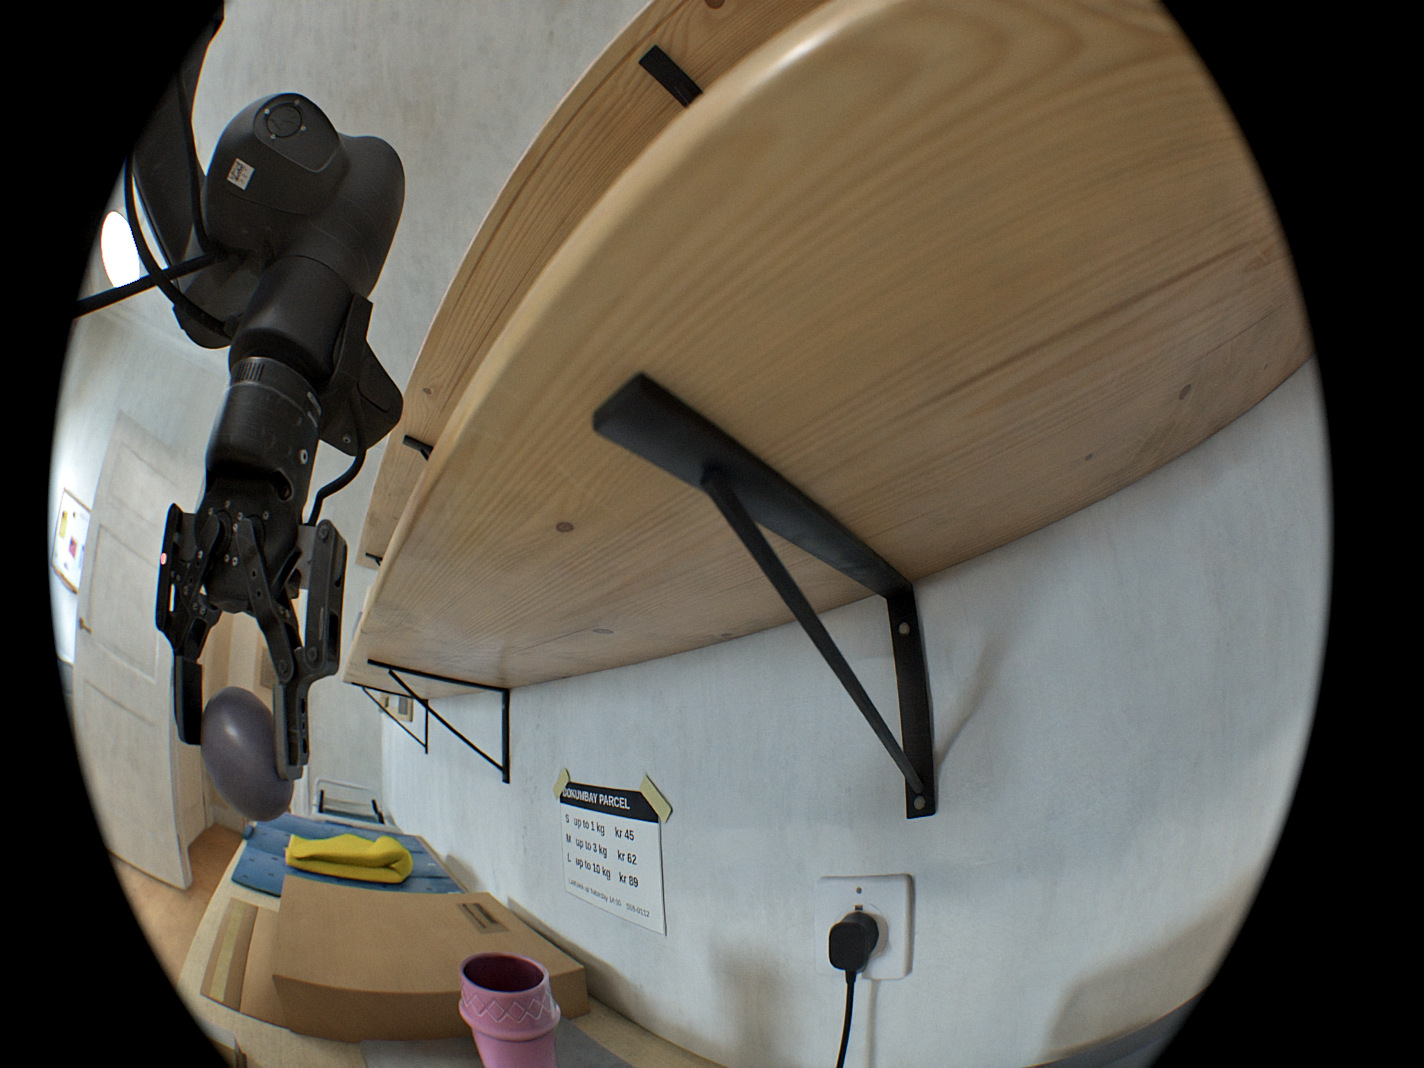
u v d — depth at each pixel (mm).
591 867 462
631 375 113
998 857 193
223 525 112
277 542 131
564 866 499
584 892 460
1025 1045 102
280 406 131
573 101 287
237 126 59
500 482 152
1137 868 105
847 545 206
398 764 1417
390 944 296
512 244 410
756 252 83
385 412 210
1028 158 51
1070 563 210
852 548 210
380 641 403
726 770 373
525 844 583
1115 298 72
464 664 500
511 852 611
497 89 913
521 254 424
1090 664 184
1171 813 98
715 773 380
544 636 360
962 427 136
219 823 1287
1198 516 127
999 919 174
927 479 167
